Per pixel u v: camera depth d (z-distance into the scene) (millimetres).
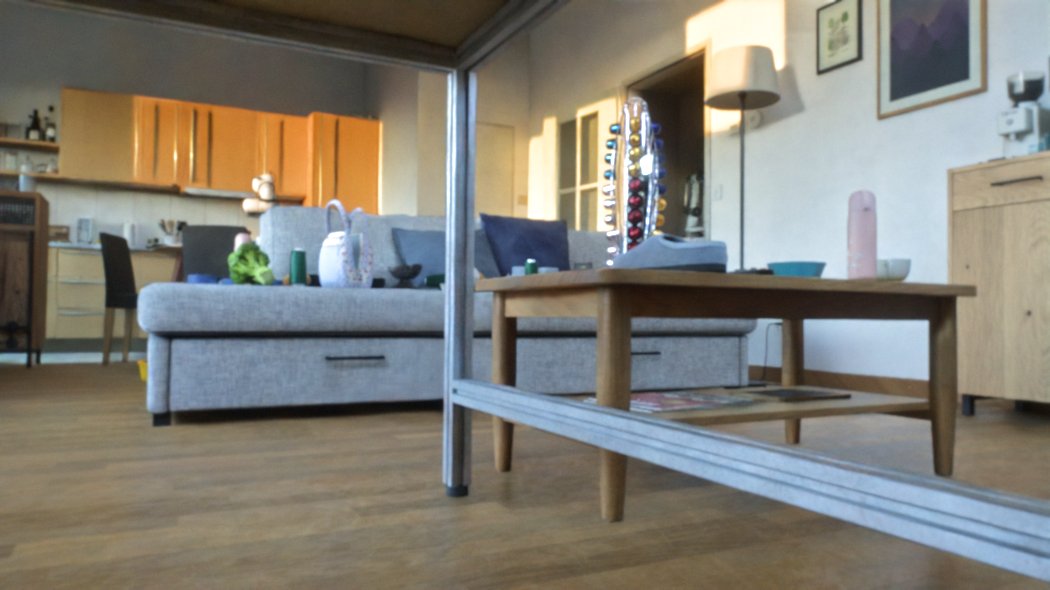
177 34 6936
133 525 1170
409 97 6390
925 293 1521
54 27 6486
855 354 3523
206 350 2211
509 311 1580
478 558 1029
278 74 7349
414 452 1821
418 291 2501
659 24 4953
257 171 6910
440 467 1644
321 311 2326
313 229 3010
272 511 1262
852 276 1523
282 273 2897
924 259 3218
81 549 1049
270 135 6969
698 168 7128
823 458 638
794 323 1997
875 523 561
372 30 1311
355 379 2415
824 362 3683
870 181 3469
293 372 2326
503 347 1596
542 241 3309
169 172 6569
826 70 3684
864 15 3518
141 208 6766
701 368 3079
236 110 6835
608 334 1216
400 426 2245
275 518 1219
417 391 2511
